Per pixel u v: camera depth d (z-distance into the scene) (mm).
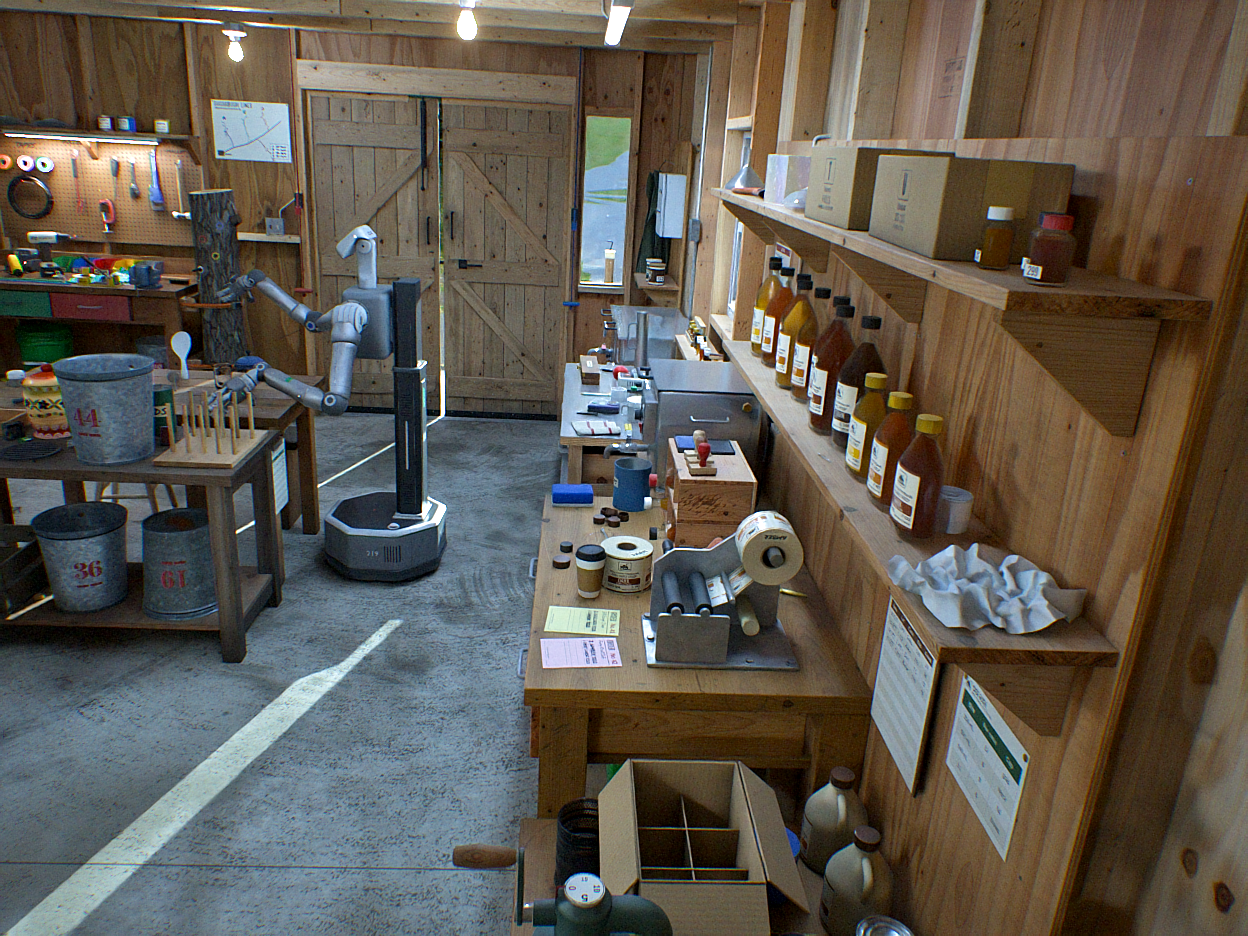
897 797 1547
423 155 5708
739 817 1481
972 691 1277
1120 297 821
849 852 1484
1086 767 997
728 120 3725
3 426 3230
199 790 2649
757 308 2177
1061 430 1075
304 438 4198
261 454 3326
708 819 1571
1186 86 1031
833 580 1967
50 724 2897
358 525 3851
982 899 1226
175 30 5452
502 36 4723
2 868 2337
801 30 2523
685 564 1835
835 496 1330
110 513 3401
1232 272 813
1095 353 905
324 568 4030
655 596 1856
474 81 5526
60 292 5309
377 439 5760
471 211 5868
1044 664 944
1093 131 1215
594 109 5604
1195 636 980
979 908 1234
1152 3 1099
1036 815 1097
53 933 2160
